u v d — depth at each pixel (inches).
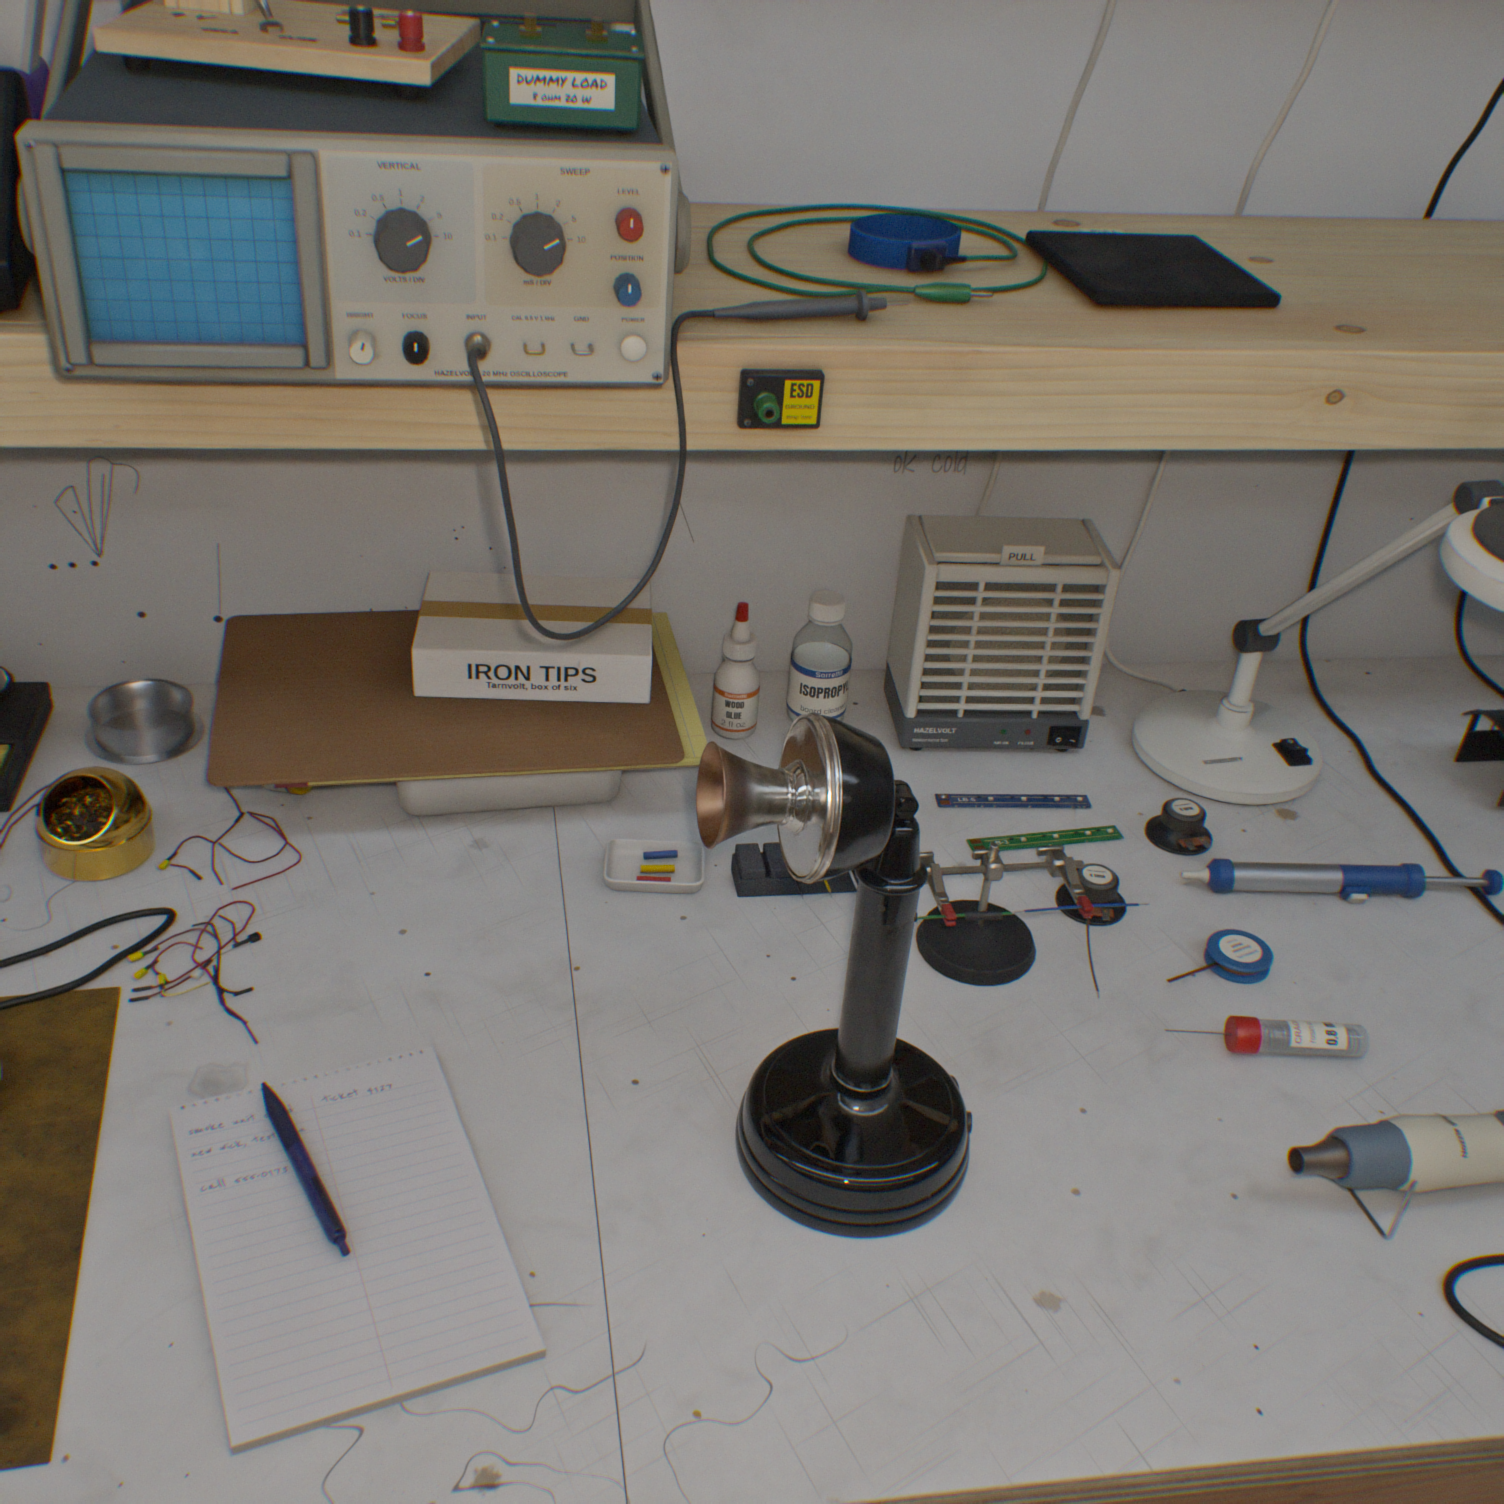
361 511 50.69
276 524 50.49
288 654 48.94
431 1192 36.20
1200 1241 36.93
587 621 48.60
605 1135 38.26
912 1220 36.36
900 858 33.34
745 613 50.50
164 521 49.88
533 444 37.59
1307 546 56.85
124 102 32.03
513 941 43.66
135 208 30.65
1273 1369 34.29
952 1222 36.86
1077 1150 38.92
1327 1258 36.80
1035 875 47.65
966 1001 42.96
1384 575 58.02
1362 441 40.98
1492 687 58.41
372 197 31.20
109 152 29.81
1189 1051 42.00
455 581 50.08
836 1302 34.86
